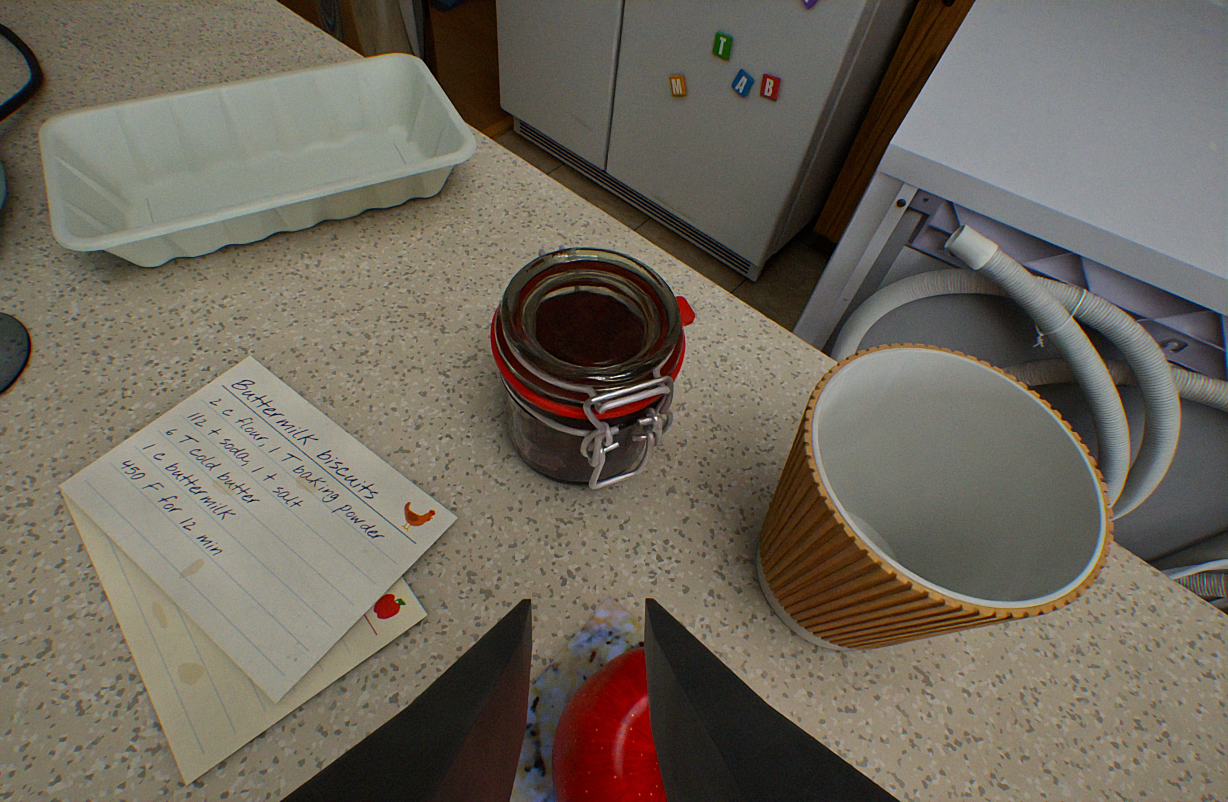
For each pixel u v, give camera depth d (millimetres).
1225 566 670
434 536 297
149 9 528
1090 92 659
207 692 258
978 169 568
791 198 1444
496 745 91
